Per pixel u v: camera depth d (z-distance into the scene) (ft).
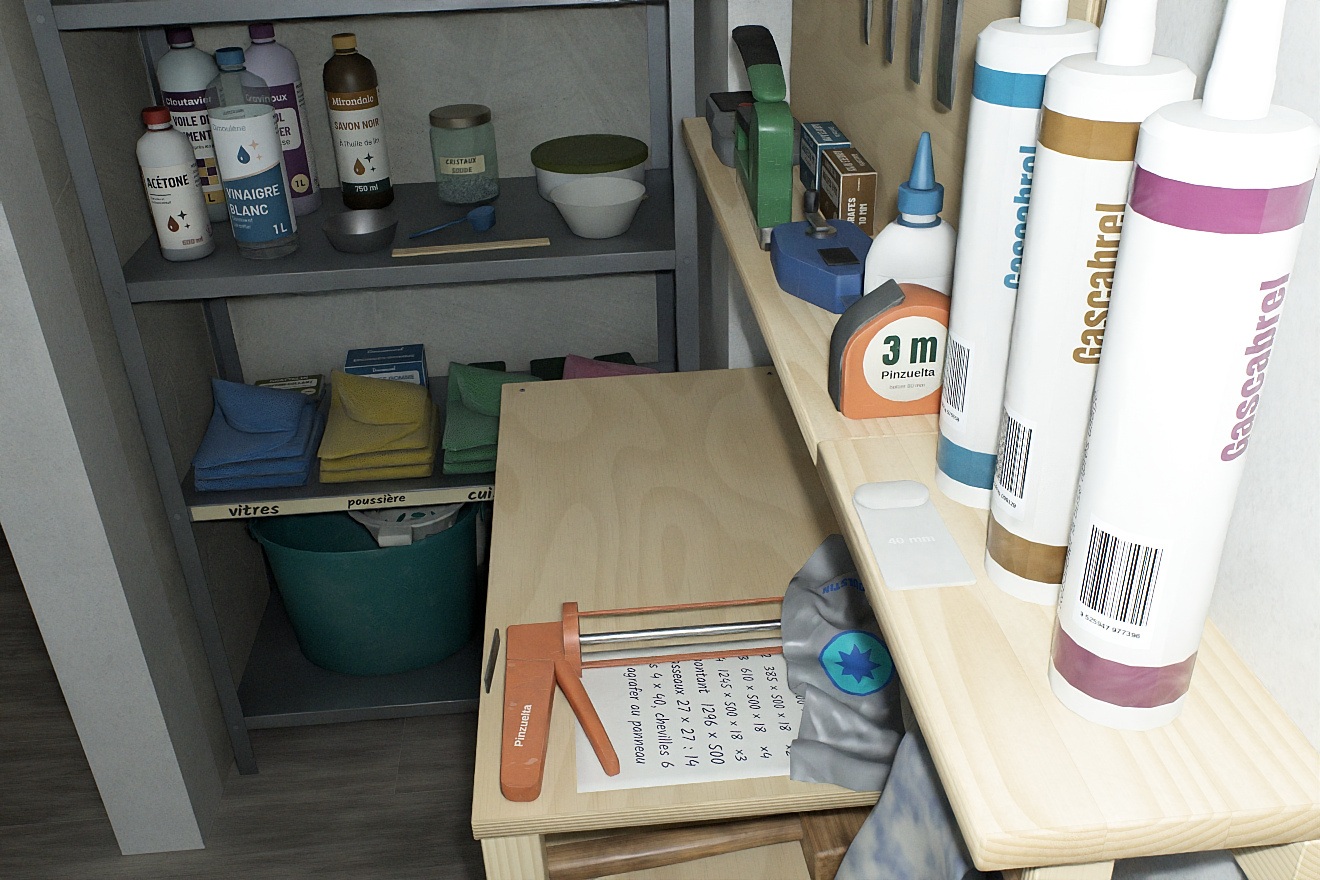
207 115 5.368
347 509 5.563
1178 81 1.274
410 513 6.538
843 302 2.431
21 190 4.396
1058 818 1.280
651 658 2.990
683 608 3.181
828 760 2.579
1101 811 1.287
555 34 5.867
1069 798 1.305
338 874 5.703
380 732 6.561
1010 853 1.278
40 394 4.611
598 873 3.158
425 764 6.333
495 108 6.019
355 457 5.571
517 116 6.048
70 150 4.643
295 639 6.683
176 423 5.891
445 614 6.326
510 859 2.619
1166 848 1.295
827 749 2.591
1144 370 1.188
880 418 2.093
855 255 2.536
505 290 6.507
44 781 6.311
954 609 1.607
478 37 5.843
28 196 4.449
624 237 5.228
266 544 6.022
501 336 6.639
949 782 1.372
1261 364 1.170
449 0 4.500
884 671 2.738
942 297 2.052
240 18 4.469
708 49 4.745
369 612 6.127
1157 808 1.288
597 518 3.587
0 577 8.007
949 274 2.181
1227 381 1.161
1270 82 1.074
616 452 3.938
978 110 1.575
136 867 5.779
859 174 2.841
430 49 5.852
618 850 3.167
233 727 6.130
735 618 3.135
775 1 4.119
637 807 2.568
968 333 1.707
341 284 5.019
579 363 5.855
